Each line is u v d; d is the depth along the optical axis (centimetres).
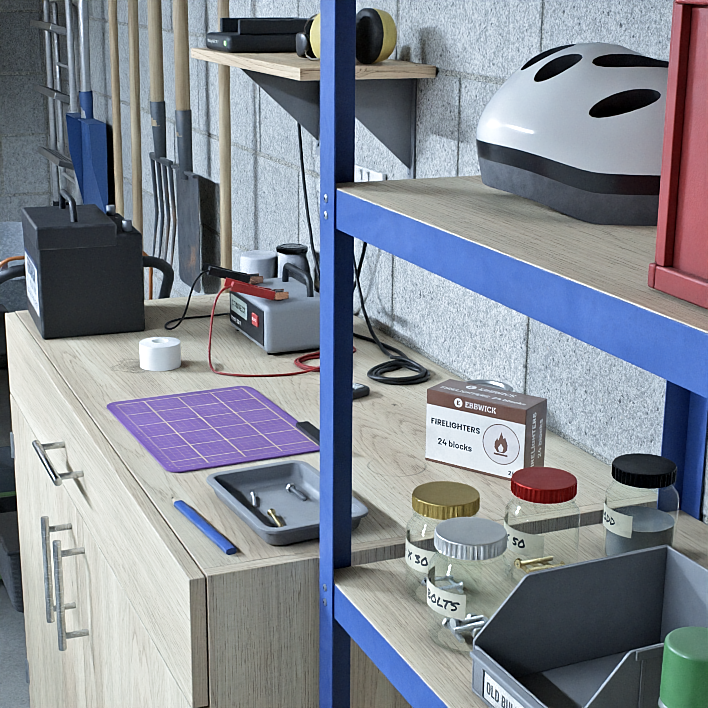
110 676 180.6
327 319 128.6
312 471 158.1
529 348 184.7
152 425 180.3
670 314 78.8
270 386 198.9
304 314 214.0
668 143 81.3
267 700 142.9
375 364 210.6
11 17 489.9
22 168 505.5
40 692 246.6
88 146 406.1
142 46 362.7
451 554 119.2
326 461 132.7
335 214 124.7
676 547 144.1
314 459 169.2
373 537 145.9
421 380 201.0
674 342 77.9
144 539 152.8
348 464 135.7
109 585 174.9
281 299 214.6
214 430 178.6
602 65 109.3
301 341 215.1
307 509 152.3
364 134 229.2
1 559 303.9
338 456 135.0
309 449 171.8
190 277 319.7
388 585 134.5
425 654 120.9
